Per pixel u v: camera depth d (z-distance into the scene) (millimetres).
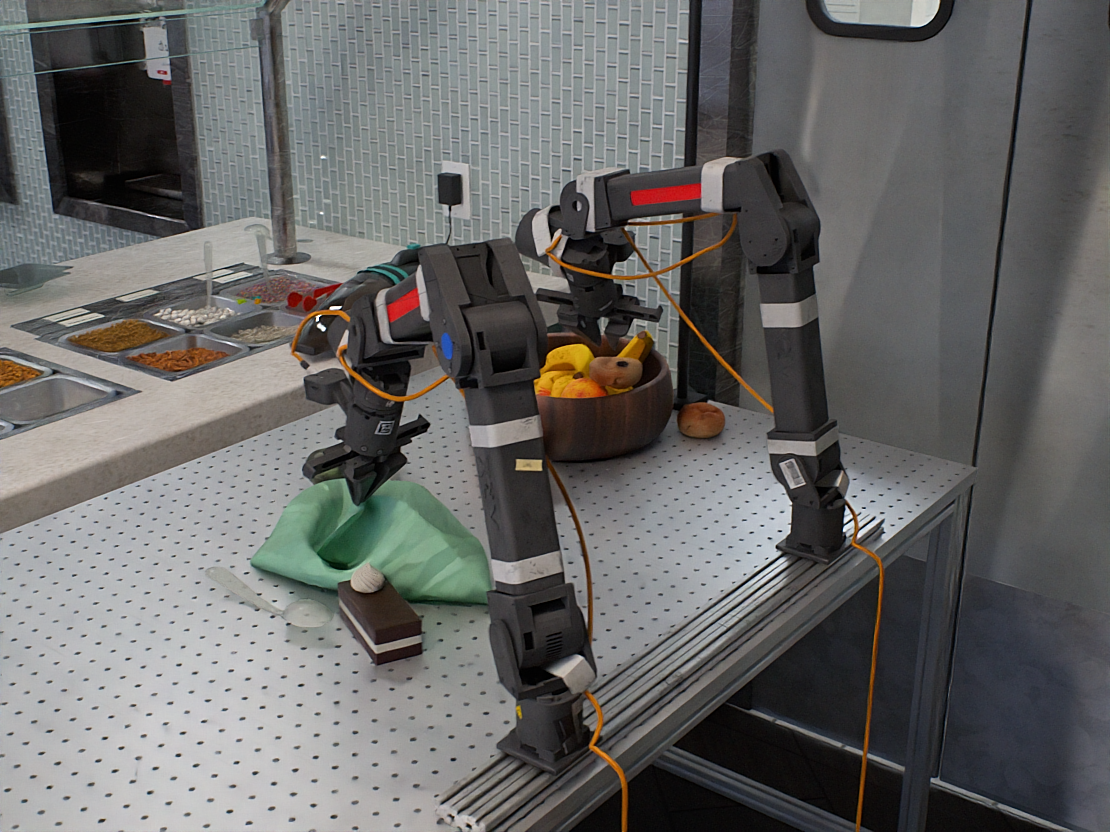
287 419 2173
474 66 2742
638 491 1846
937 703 2047
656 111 2522
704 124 2463
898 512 1785
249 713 1356
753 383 2644
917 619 2578
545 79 2648
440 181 2829
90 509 1793
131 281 2731
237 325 2494
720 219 2500
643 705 1335
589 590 1293
